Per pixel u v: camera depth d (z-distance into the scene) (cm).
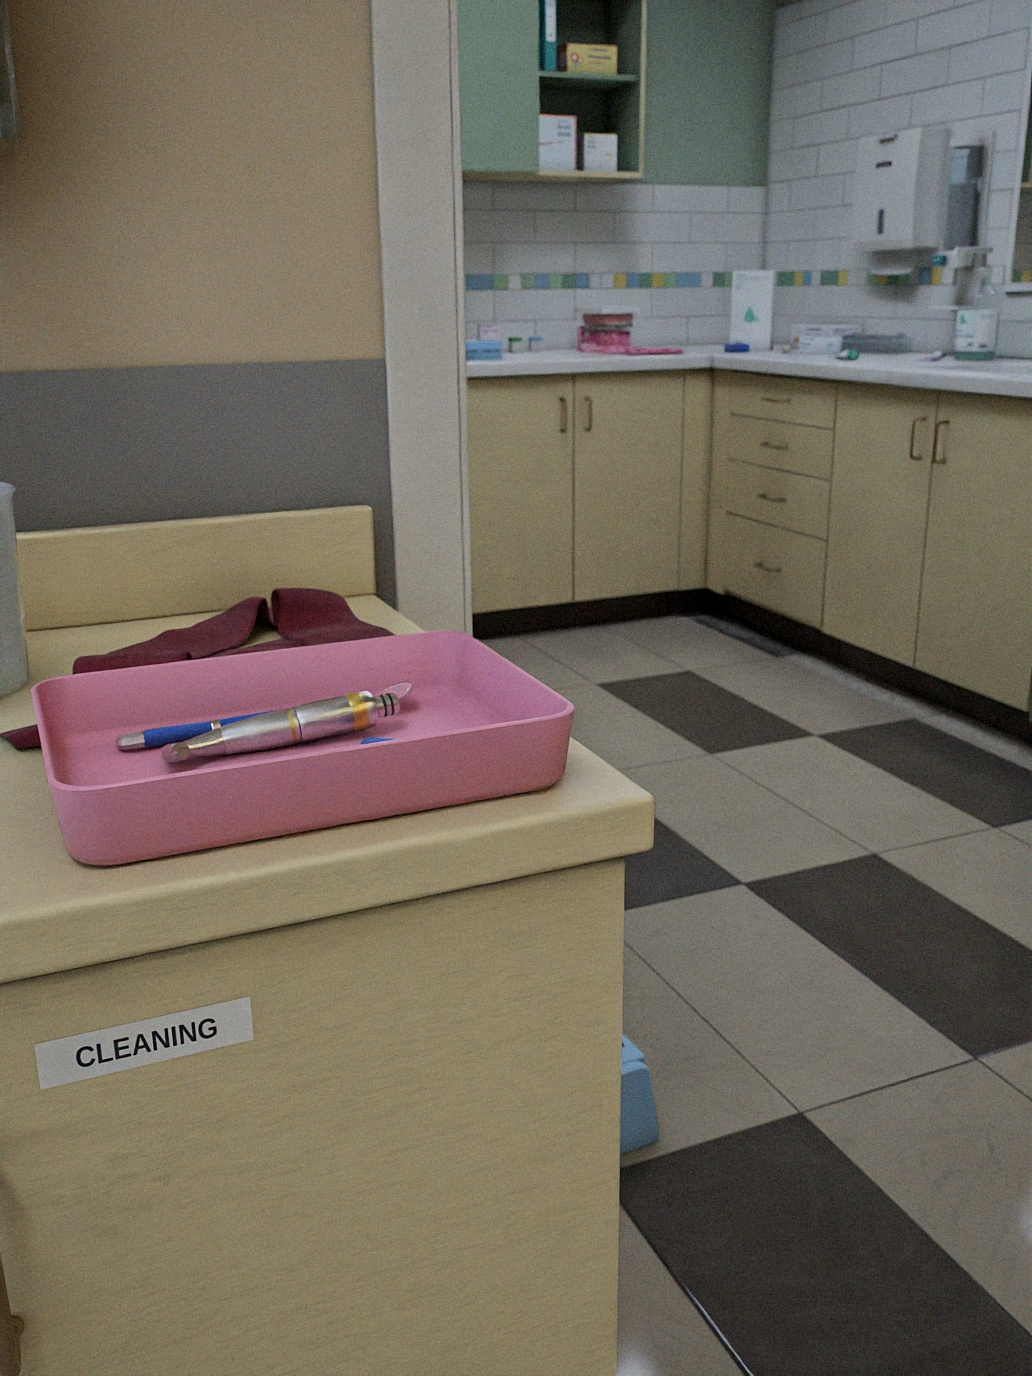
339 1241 60.7
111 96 84.1
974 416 296.2
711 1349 131.7
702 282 446.0
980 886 231.7
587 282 428.8
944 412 305.1
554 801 58.9
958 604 309.4
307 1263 60.3
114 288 87.5
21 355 86.3
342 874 54.0
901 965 205.2
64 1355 56.4
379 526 99.7
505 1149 63.2
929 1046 183.4
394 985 57.9
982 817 261.3
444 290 96.2
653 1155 161.3
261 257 90.8
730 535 400.5
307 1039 56.8
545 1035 62.2
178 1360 58.9
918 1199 152.9
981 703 316.4
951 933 215.1
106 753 64.9
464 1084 61.1
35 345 86.5
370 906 55.1
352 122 90.6
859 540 341.4
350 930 56.1
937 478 310.4
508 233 413.1
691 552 413.5
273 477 95.3
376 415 97.1
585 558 398.2
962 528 304.7
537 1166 64.4
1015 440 285.5
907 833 254.3
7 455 87.5
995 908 223.5
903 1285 139.8
